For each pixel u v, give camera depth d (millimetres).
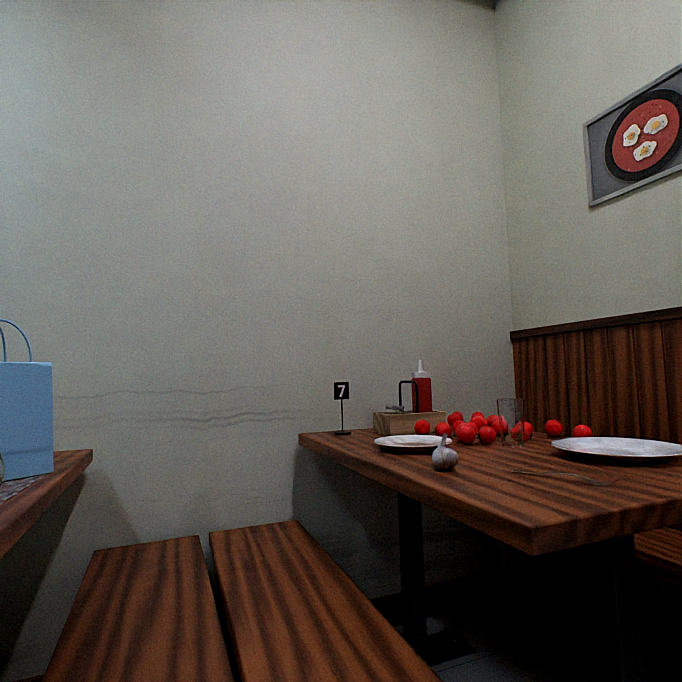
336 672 741
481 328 1967
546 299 1854
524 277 1969
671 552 1187
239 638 846
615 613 801
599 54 1631
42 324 1363
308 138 1743
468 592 1807
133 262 1472
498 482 802
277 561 1197
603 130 1610
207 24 1635
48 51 1435
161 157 1534
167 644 833
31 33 1422
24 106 1397
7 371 944
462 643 1546
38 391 992
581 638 1570
